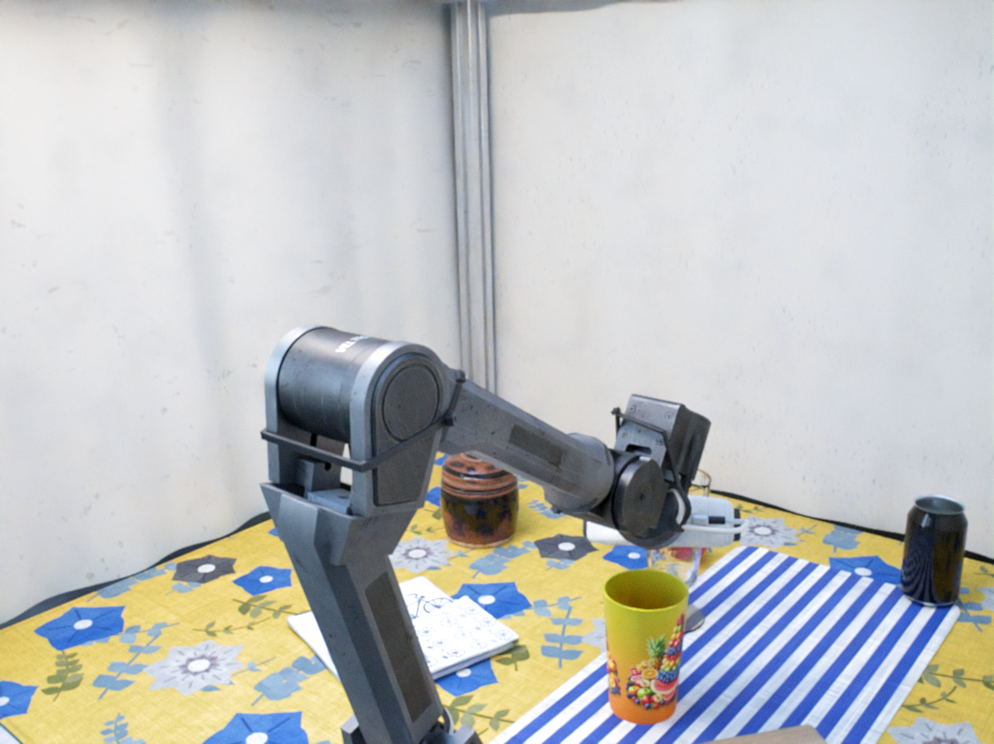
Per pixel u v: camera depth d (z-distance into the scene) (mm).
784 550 1225
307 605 1115
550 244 1531
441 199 1541
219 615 1096
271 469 520
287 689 951
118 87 1095
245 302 1295
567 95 1447
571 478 642
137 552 1200
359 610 506
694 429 766
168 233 1171
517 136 1514
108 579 1181
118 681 968
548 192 1509
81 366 1109
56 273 1070
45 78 1029
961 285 1138
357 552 491
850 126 1176
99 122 1088
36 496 1109
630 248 1427
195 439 1249
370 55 1388
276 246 1302
